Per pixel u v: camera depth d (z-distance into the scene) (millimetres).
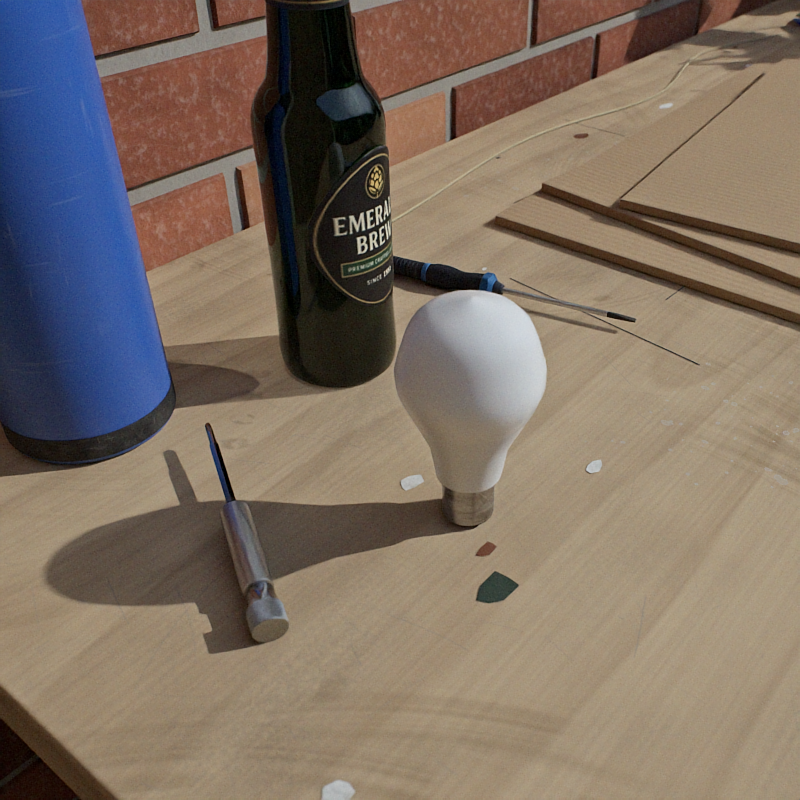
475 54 722
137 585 339
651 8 928
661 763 286
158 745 286
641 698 305
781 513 380
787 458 409
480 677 310
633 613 334
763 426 428
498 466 347
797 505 384
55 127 313
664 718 299
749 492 390
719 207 579
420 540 362
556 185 618
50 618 326
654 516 377
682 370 465
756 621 333
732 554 360
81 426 380
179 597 335
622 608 336
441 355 302
